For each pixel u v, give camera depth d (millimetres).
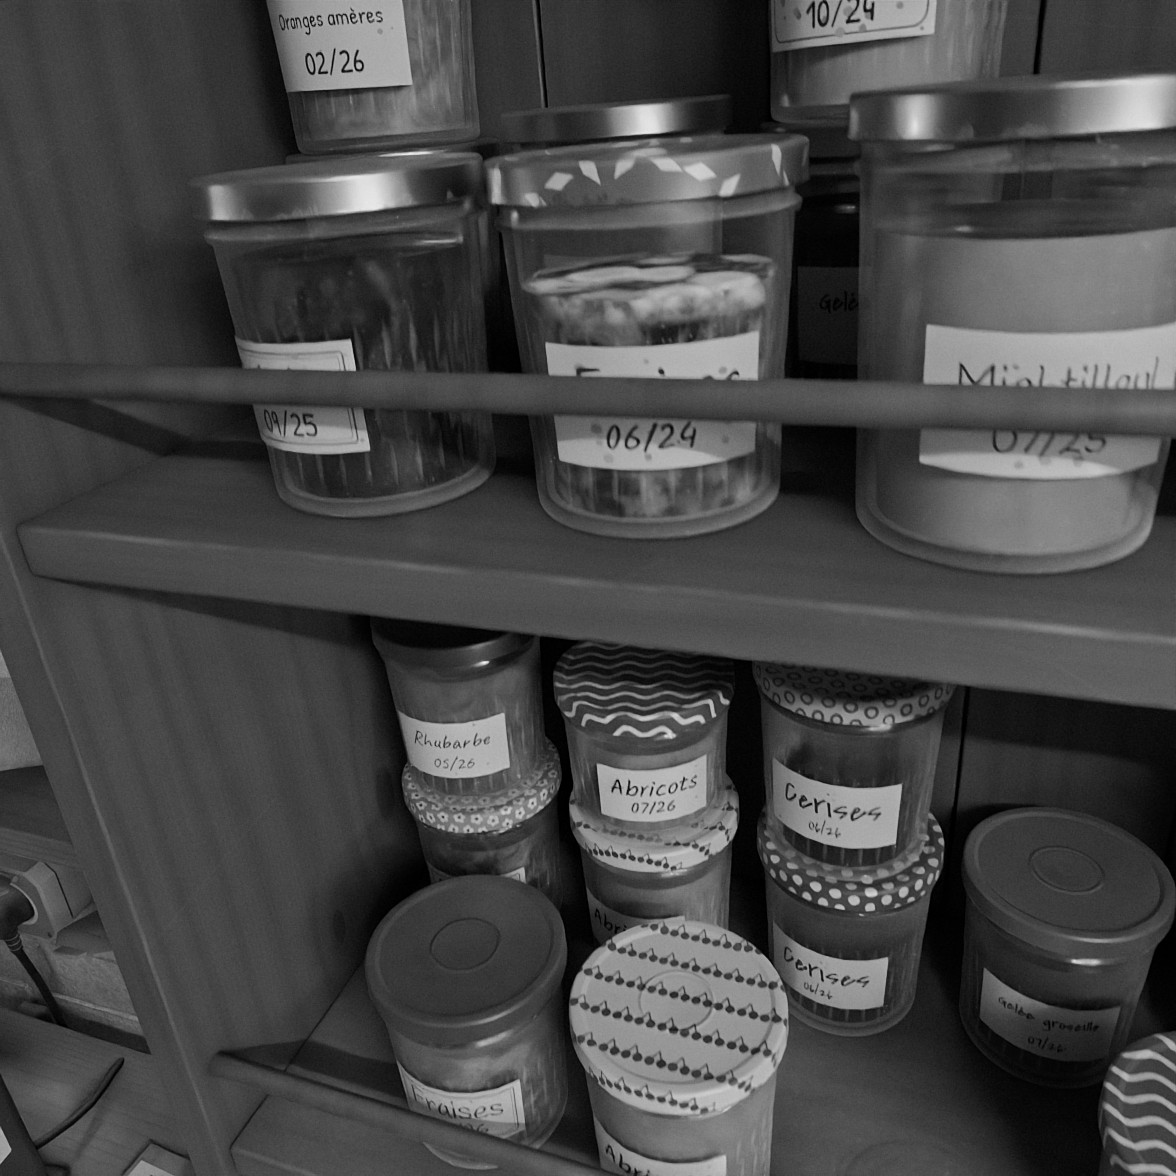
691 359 247
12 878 803
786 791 431
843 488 297
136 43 348
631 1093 357
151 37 353
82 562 315
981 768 499
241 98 398
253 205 259
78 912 845
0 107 303
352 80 357
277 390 264
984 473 228
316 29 351
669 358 247
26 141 312
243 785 438
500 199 247
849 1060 467
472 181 281
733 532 274
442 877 527
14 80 306
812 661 240
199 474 352
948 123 200
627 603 251
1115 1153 324
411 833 583
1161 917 406
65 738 350
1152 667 213
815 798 420
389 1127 402
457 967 411
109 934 396
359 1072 481
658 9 402
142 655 376
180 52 366
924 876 437
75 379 288
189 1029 419
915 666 232
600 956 409
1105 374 213
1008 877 434
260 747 446
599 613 256
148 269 362
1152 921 405
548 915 432
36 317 321
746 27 394
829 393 216
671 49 407
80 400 339
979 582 237
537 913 435
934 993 498
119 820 373
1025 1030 436
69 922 836
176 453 377
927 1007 490
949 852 555
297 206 257
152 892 392
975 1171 416
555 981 406
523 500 307
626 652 482
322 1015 513
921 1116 440
